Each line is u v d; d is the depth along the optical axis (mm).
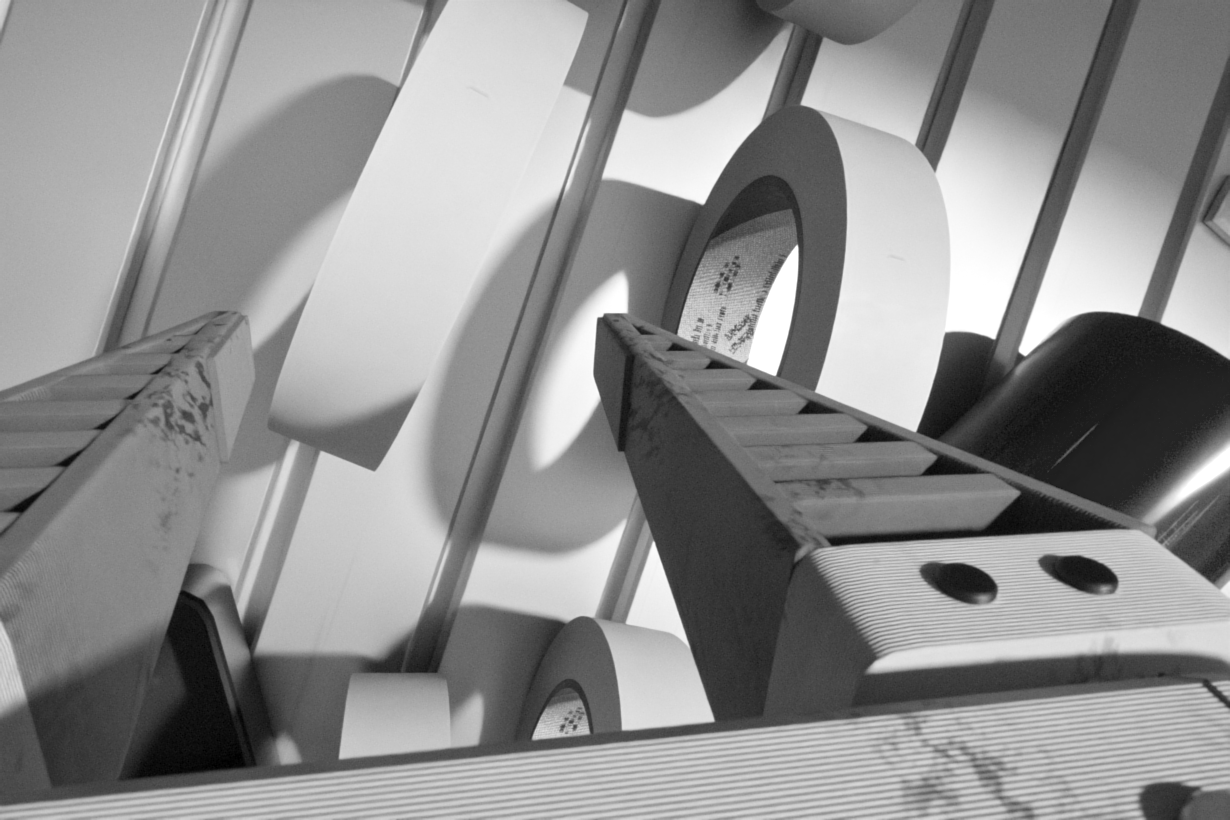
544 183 264
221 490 251
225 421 114
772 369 288
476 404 266
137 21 234
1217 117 326
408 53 251
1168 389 237
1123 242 316
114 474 76
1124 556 70
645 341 125
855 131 190
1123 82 309
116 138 235
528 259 265
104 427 88
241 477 252
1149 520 227
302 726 263
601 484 278
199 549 251
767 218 239
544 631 278
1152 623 62
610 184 269
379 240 145
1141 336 248
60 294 236
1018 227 305
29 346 235
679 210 275
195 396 103
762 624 74
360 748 190
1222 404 233
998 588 64
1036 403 251
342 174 250
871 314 168
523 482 272
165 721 250
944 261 174
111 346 247
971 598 62
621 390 123
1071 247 311
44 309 235
